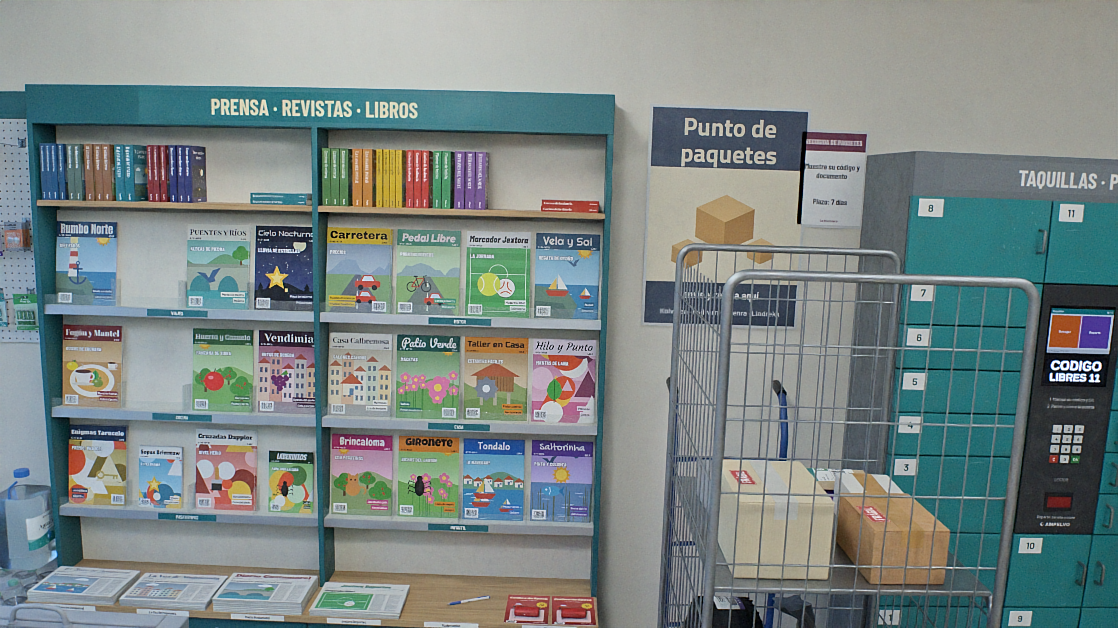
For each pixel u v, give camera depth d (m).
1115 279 2.399
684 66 2.709
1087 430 2.469
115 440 2.850
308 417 2.759
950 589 1.706
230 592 2.688
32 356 2.878
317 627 2.675
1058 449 2.475
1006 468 2.490
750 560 1.755
